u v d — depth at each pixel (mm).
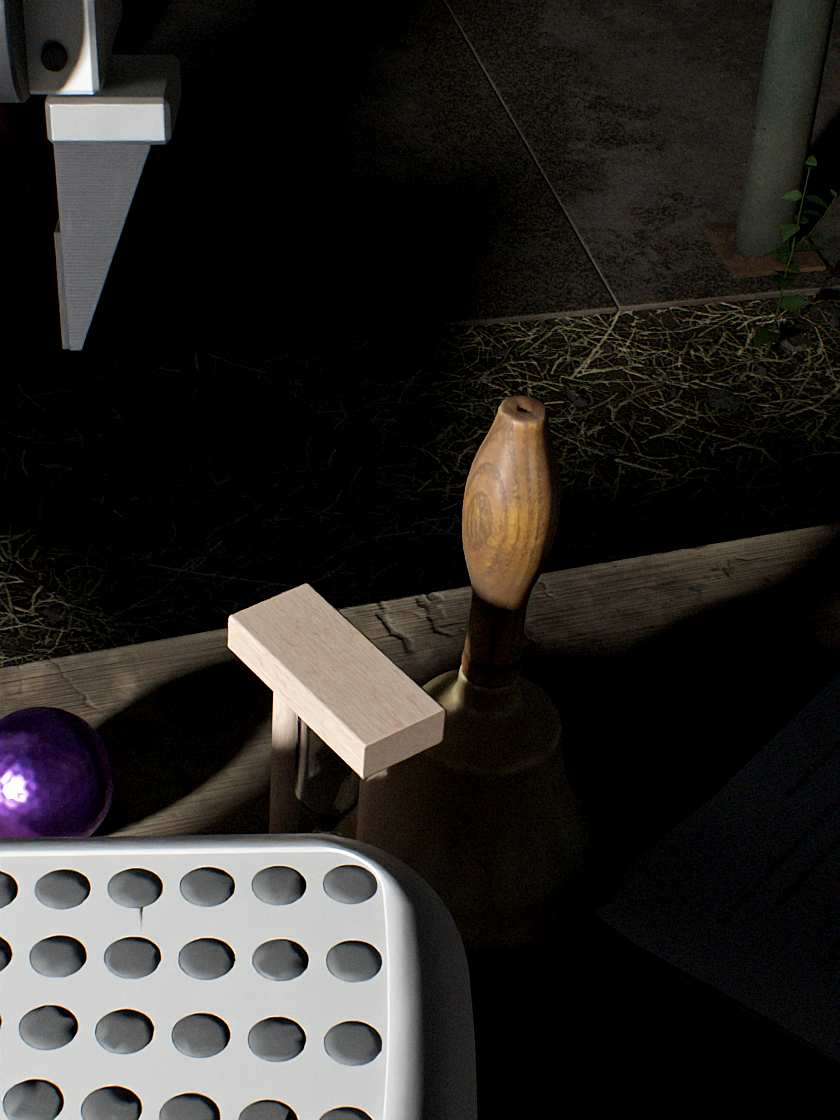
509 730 702
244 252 2507
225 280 2466
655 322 2462
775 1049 694
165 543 2152
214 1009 525
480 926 713
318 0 2941
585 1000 704
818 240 2587
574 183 2649
